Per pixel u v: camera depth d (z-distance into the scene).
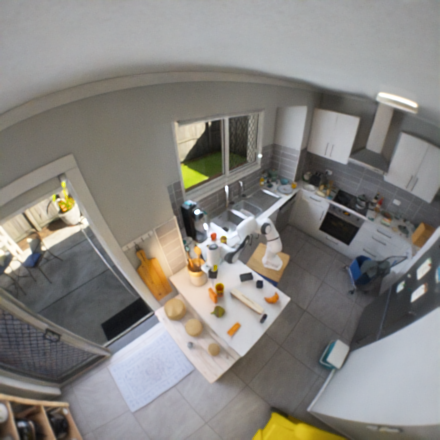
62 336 1.014
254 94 1.236
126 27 0.163
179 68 0.649
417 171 1.404
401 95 0.538
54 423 0.640
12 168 0.455
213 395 1.315
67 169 0.635
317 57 0.356
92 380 1.311
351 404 0.671
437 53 0.074
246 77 1.076
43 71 0.203
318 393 1.179
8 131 0.387
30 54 0.117
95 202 0.813
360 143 2.084
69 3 0.066
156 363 1.576
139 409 1.148
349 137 1.959
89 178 0.739
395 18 0.067
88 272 2.563
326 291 2.153
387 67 0.242
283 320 1.928
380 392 0.534
